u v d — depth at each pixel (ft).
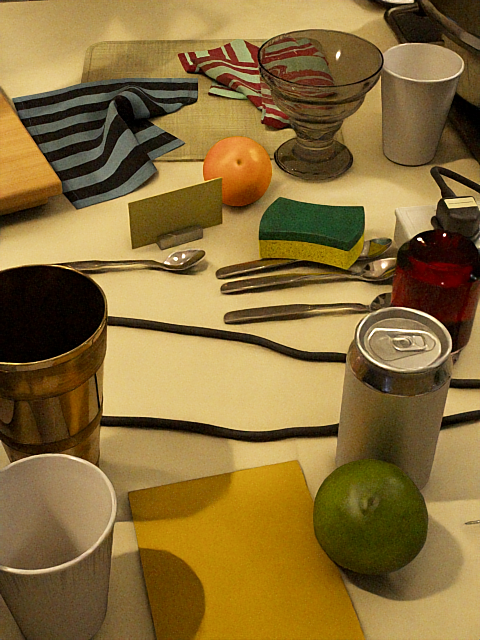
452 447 2.257
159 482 2.173
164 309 2.623
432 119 3.030
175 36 3.891
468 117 3.299
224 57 3.715
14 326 1.995
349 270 2.757
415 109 2.996
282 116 3.299
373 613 1.928
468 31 3.021
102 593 1.800
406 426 1.954
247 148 2.845
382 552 1.844
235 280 2.719
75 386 1.814
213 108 3.434
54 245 2.836
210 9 4.087
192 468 2.204
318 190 3.064
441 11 3.127
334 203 3.010
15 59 3.727
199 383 2.410
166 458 2.226
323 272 2.701
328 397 2.376
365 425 1.987
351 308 2.631
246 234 2.884
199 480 2.161
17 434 1.887
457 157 3.217
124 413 2.331
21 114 3.403
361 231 2.711
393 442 1.986
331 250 2.682
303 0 4.162
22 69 3.666
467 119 3.289
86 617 1.795
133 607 1.934
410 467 2.048
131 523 2.088
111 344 2.516
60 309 1.991
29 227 2.903
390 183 3.097
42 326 2.017
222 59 3.588
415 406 1.917
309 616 1.907
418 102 2.975
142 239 2.803
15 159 2.963
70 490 1.840
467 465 2.217
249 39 3.852
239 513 2.093
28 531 1.877
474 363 2.471
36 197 2.871
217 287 2.695
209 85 3.562
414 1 3.896
